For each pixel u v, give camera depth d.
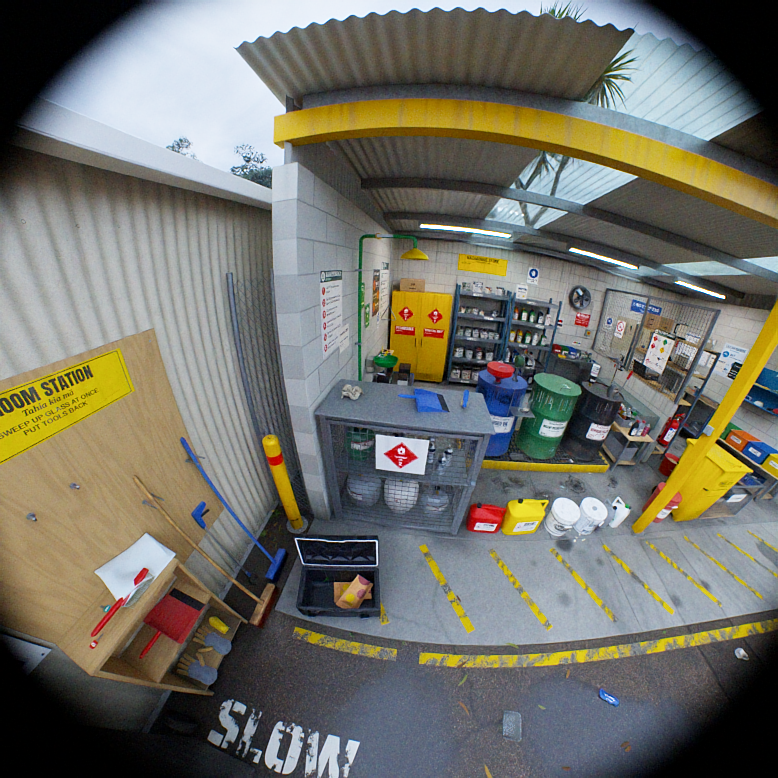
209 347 1.273
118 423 0.724
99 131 0.354
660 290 3.558
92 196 0.492
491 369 2.426
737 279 1.938
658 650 0.933
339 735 0.749
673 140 0.613
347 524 2.102
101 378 0.643
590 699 0.809
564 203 1.674
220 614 1.143
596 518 1.780
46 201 0.380
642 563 1.515
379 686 0.982
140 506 0.807
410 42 0.526
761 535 1.435
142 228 0.702
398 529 2.081
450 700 0.912
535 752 0.654
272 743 0.677
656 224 1.515
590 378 2.602
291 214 1.053
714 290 2.390
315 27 0.467
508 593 1.510
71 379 0.535
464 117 0.757
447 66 0.619
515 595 1.489
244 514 1.674
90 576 0.544
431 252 4.145
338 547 1.512
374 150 1.363
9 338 0.369
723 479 1.432
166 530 0.937
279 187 0.990
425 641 1.236
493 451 2.784
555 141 0.737
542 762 0.615
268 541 1.832
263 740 0.681
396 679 1.021
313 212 1.208
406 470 1.731
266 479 2.029
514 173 1.452
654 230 1.567
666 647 0.933
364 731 0.774
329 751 0.684
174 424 1.034
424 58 0.589
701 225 1.220
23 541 0.376
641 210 1.386
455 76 0.668
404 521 2.026
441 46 0.533
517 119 0.723
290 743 0.691
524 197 1.727
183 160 0.626
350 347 2.342
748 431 2.226
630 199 1.298
